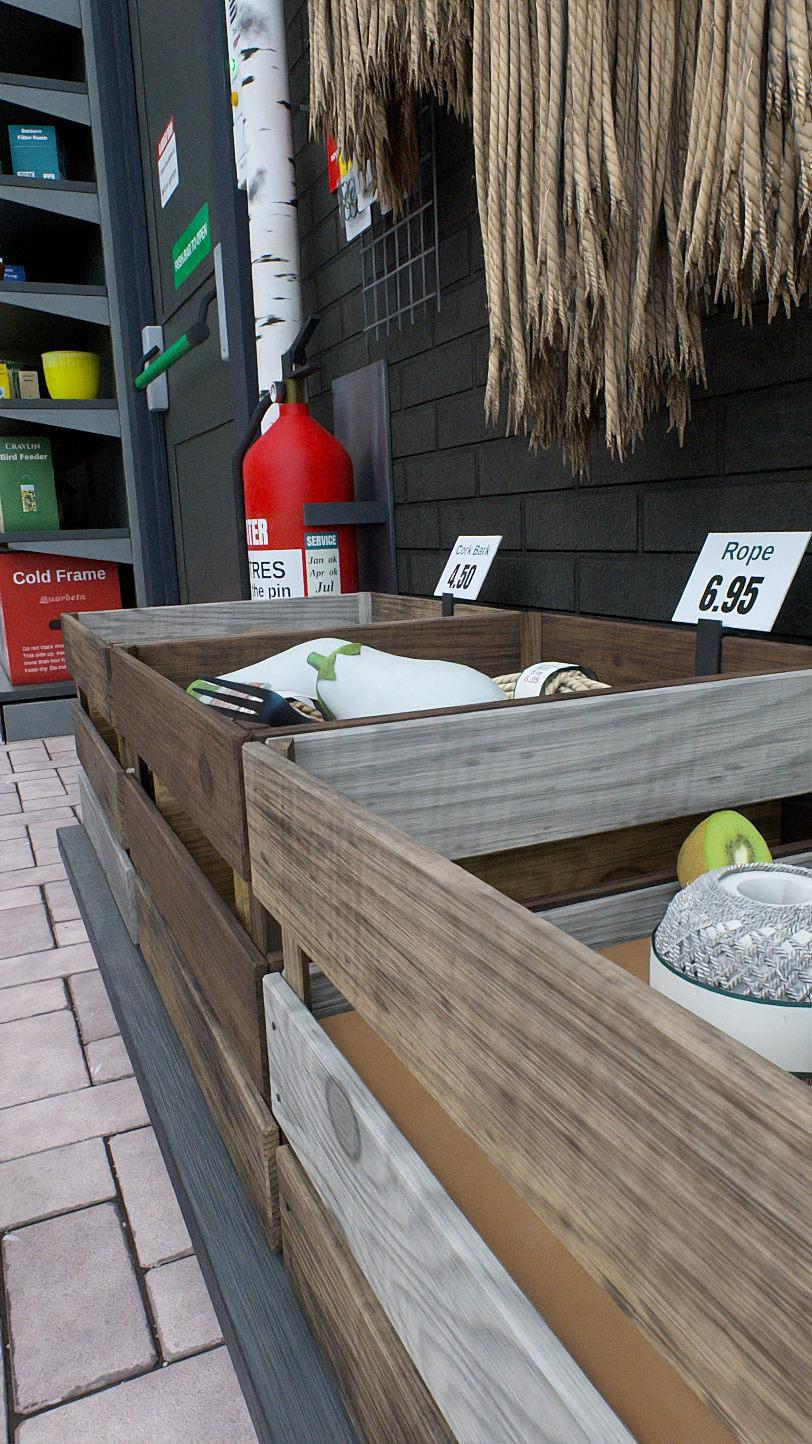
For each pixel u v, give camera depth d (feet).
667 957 1.175
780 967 1.072
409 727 1.483
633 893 1.730
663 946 1.183
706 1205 0.561
